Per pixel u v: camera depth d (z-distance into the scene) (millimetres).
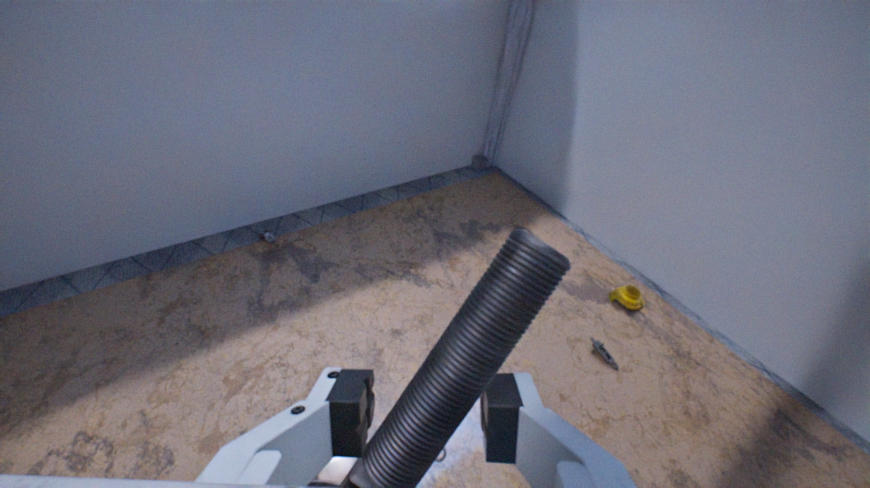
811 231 401
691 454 387
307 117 547
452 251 600
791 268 427
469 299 89
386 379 420
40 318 439
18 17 334
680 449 389
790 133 391
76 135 410
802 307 430
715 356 486
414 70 599
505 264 84
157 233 531
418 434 86
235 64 452
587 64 568
